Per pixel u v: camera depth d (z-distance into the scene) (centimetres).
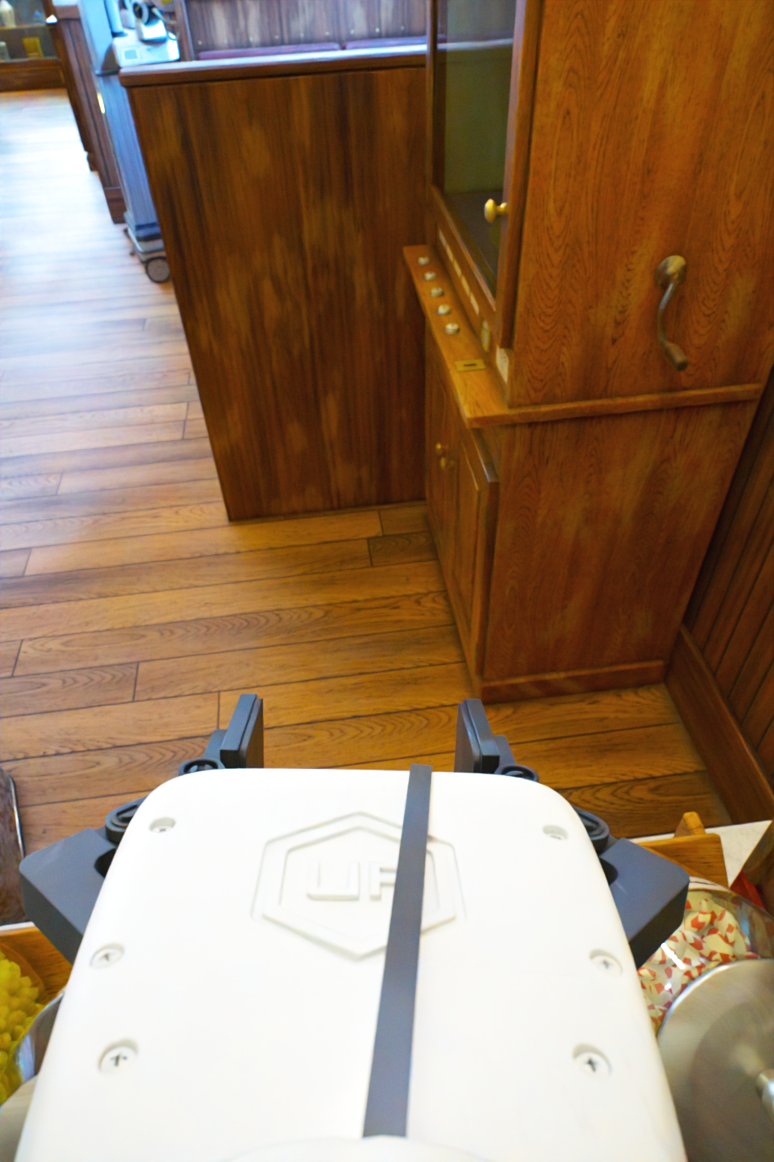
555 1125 9.8
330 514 248.0
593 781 174.5
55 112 660.7
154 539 242.6
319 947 12.5
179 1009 11.2
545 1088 10.3
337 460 235.5
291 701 194.3
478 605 169.2
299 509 247.1
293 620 214.7
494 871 14.4
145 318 358.9
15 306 374.6
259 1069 10.3
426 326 197.6
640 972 49.7
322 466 236.4
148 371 321.8
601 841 18.9
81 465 273.9
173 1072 10.3
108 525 248.6
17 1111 35.5
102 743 187.5
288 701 194.4
